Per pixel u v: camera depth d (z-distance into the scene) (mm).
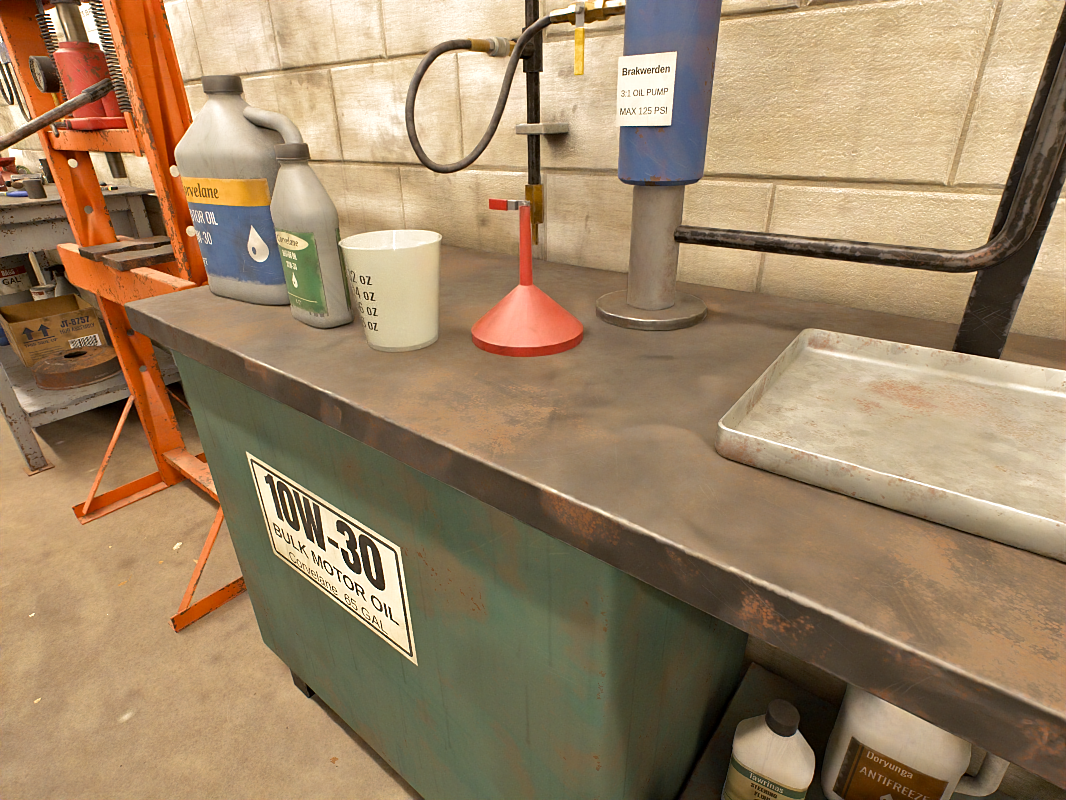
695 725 894
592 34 906
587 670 531
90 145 1332
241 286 888
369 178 1360
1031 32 608
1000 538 361
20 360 2493
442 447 498
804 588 335
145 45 1091
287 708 1221
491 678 651
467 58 1066
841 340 630
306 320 783
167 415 1912
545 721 610
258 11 1397
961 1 632
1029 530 349
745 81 792
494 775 738
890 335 696
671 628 642
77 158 1557
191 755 1136
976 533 369
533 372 625
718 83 814
